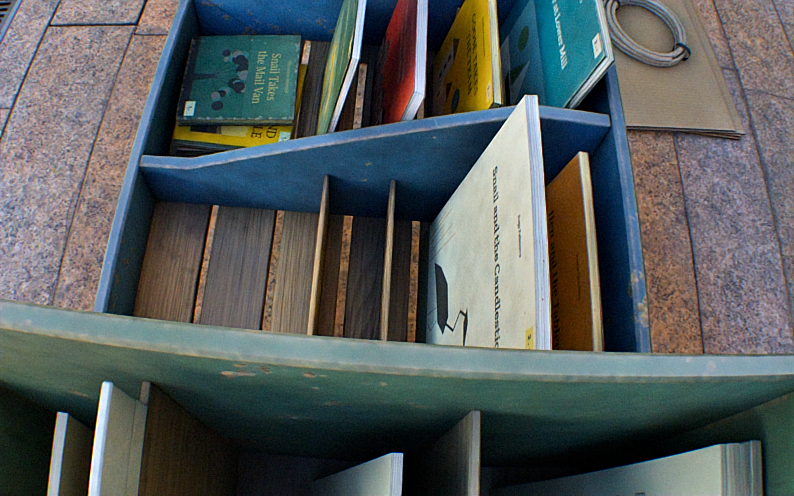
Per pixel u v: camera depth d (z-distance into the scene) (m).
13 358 0.274
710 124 1.216
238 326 0.707
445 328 0.624
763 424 0.287
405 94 0.634
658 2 1.318
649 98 1.224
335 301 0.731
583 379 0.234
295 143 0.653
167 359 0.235
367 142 0.632
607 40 0.543
